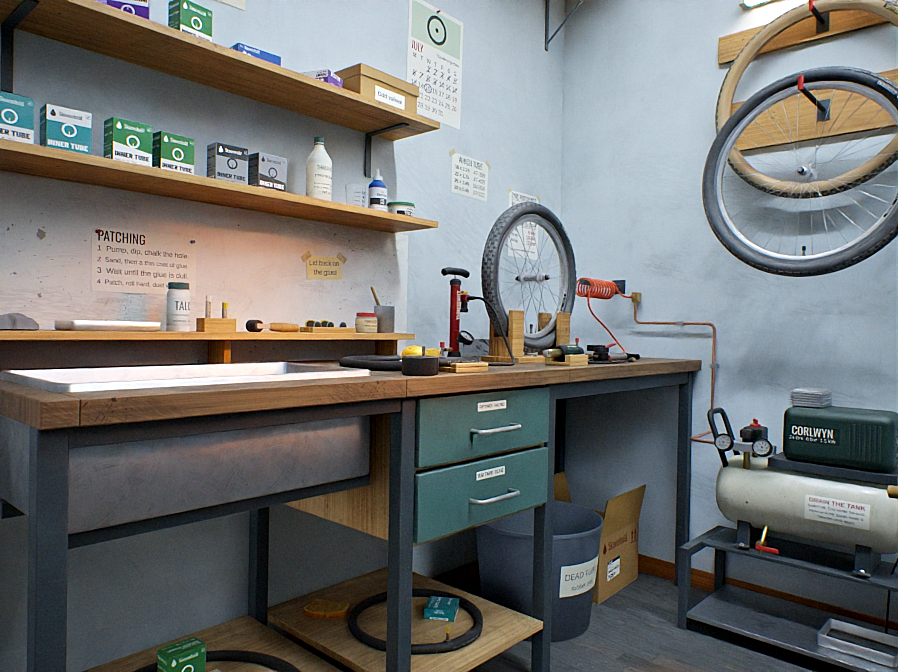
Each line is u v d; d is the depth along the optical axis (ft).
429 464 4.754
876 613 6.998
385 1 7.116
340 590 6.530
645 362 7.315
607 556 7.872
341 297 6.668
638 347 8.865
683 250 8.449
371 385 4.236
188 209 5.471
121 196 5.076
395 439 4.630
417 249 7.555
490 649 5.391
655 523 8.689
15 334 4.114
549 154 9.479
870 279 7.050
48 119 4.345
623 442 9.009
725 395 8.080
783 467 6.826
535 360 6.798
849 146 7.189
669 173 8.581
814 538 6.692
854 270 7.151
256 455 4.001
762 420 7.787
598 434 9.272
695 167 8.348
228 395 3.500
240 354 5.851
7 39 4.549
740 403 7.959
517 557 6.705
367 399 4.214
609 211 9.171
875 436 6.243
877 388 7.001
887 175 6.950
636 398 8.882
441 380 4.722
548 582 5.976
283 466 4.144
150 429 3.314
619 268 9.062
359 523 5.102
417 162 7.525
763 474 6.954
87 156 4.292
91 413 3.001
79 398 2.981
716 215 7.395
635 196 8.906
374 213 6.113
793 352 7.561
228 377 3.859
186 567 5.604
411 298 7.501
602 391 6.654
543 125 9.353
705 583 8.204
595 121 9.328
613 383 6.818
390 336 6.449
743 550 7.073
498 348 6.774
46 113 4.337
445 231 7.896
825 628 6.623
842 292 7.228
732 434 7.638
